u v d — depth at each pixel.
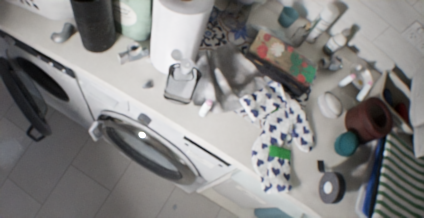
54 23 0.731
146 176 1.547
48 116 1.623
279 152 0.636
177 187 1.536
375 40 0.666
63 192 1.502
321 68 0.729
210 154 0.773
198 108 0.670
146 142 0.902
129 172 1.549
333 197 0.557
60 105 1.429
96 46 0.667
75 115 1.428
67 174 1.531
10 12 0.743
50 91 1.366
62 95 1.353
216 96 0.677
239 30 0.745
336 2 0.659
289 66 0.648
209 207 1.511
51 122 1.613
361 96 0.685
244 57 0.691
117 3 0.600
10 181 1.504
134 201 1.506
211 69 0.697
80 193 1.505
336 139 0.637
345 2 0.637
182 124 0.657
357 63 0.718
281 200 0.763
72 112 1.405
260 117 0.664
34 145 1.570
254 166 0.632
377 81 0.687
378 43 0.666
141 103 0.669
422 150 0.421
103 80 0.682
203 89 0.680
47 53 0.725
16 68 1.279
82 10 0.535
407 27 0.546
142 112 0.798
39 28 0.725
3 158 1.539
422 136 0.437
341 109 0.645
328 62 0.701
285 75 0.651
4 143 1.565
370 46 0.697
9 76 0.960
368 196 0.585
